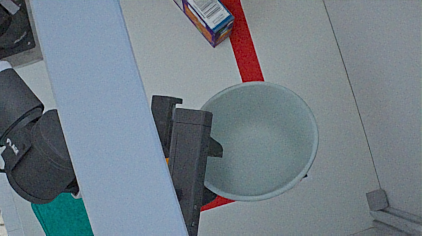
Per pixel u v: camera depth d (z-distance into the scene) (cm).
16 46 94.3
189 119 54.8
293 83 96.7
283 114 70.2
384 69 77.3
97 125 23.4
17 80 50.8
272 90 69.0
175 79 96.7
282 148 71.0
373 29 76.7
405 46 67.1
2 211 96.1
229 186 68.8
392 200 90.9
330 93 96.7
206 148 56.0
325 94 96.6
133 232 23.2
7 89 49.5
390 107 79.5
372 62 81.6
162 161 23.4
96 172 23.3
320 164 96.2
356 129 96.5
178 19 97.0
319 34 97.0
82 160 23.3
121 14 23.9
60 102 23.4
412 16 62.1
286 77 96.7
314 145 64.2
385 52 74.8
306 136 66.9
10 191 96.2
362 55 85.3
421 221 75.7
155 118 61.3
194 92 96.6
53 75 23.4
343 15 88.5
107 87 23.4
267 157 71.0
